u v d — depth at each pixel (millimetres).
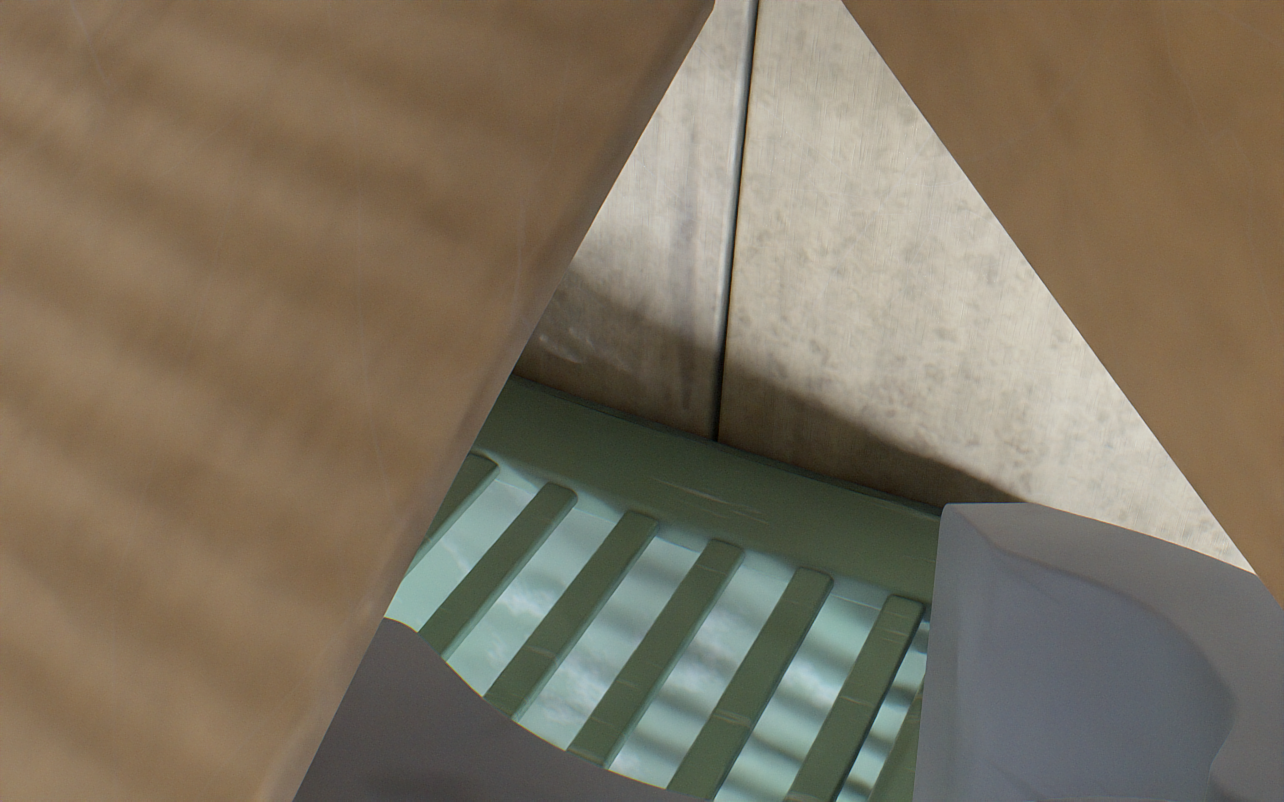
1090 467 338
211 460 68
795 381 352
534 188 79
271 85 83
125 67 83
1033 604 148
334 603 64
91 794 56
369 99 82
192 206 77
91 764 57
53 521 65
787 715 382
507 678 277
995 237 325
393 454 69
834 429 354
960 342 336
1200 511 334
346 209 78
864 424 351
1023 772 148
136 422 69
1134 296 51
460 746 97
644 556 375
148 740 58
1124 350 52
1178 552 153
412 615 413
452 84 83
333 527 66
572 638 292
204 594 63
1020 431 340
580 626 296
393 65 84
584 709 405
